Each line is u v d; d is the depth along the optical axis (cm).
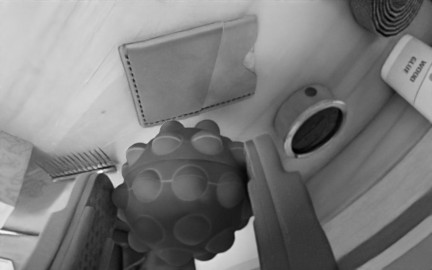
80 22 20.0
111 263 24.3
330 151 21.9
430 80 11.6
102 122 23.1
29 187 28.2
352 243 14.7
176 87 19.6
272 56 18.9
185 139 10.6
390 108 18.0
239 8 18.0
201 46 18.2
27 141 25.2
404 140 14.7
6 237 34.8
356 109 19.6
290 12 17.5
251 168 7.6
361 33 16.9
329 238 17.4
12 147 23.8
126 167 12.7
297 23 17.7
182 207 8.4
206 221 7.9
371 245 12.6
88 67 21.2
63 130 24.0
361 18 15.2
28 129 24.5
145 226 8.7
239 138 22.3
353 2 15.6
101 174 11.1
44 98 22.9
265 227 5.0
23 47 21.3
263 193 6.1
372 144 18.2
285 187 5.7
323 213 19.2
